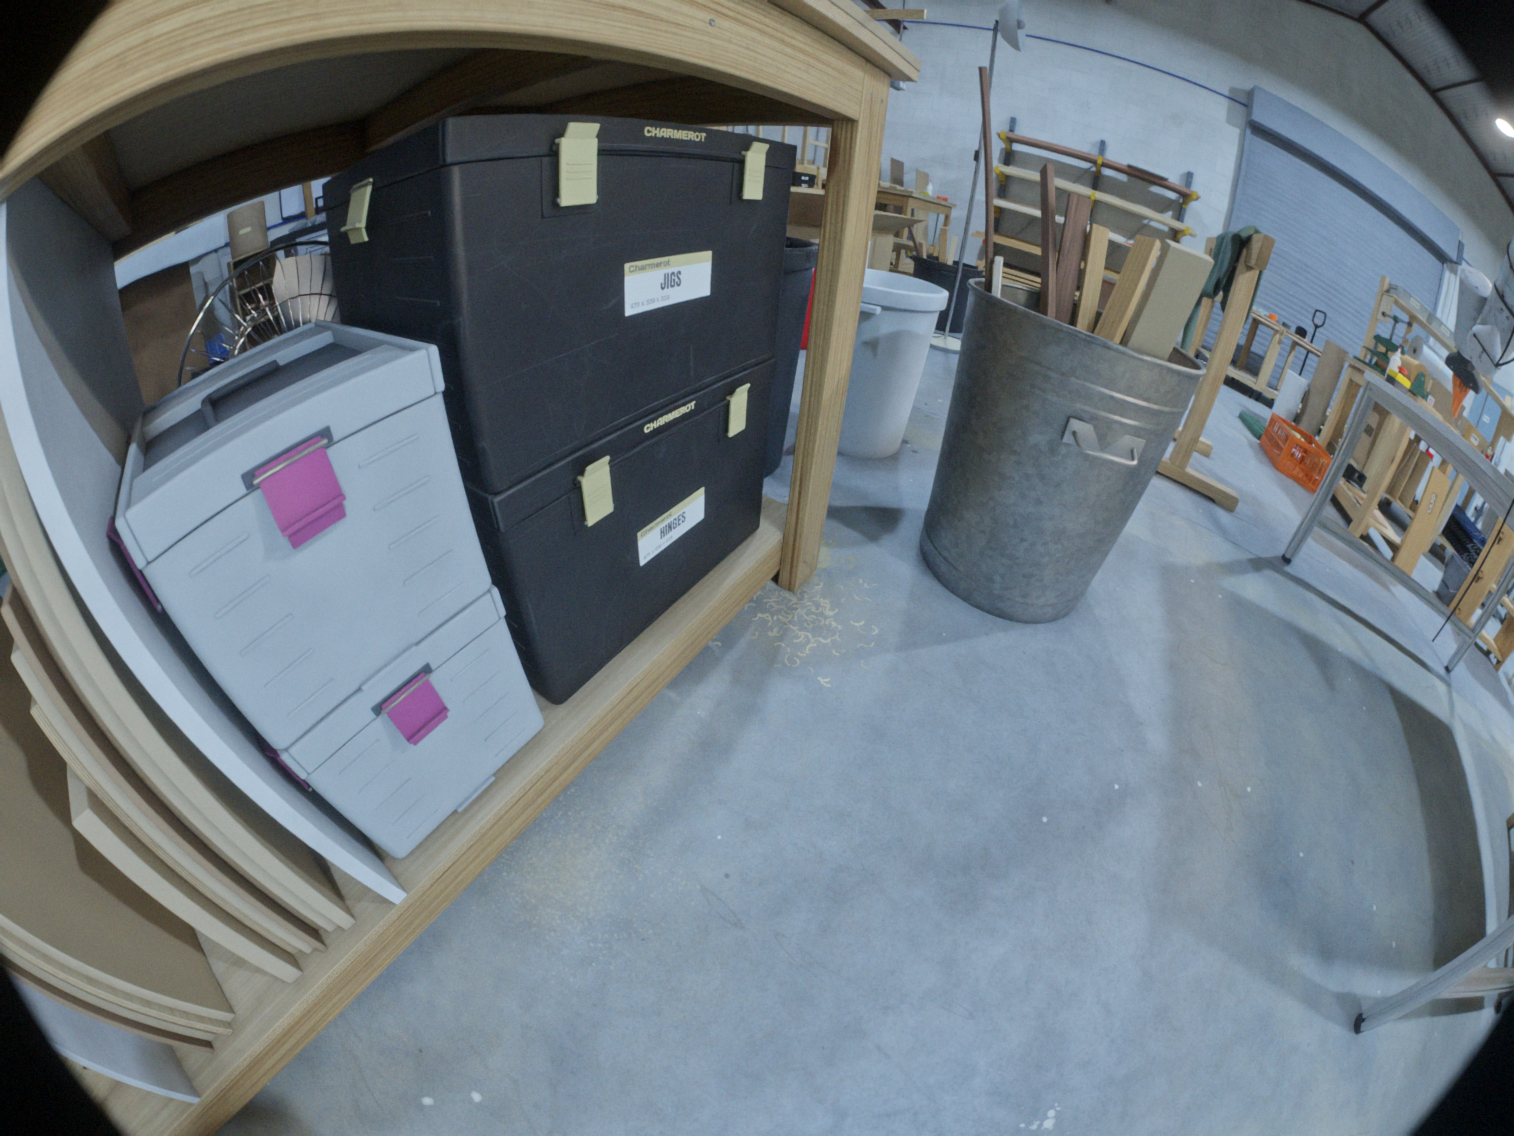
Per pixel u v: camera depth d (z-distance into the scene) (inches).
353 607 12.29
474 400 14.01
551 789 22.83
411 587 14.05
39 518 2.96
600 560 22.49
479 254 11.70
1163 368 23.36
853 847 24.41
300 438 9.29
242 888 9.05
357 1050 11.76
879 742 29.52
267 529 9.18
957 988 18.44
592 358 17.34
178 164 8.79
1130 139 141.62
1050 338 25.64
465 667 17.21
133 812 5.67
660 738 28.65
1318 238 109.25
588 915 20.40
